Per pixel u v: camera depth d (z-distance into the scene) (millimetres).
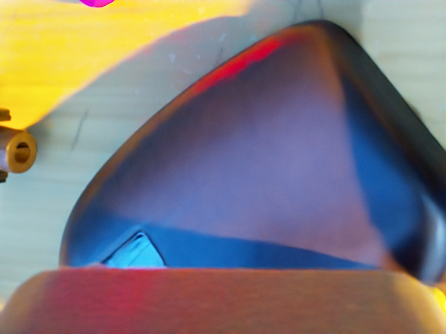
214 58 192
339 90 164
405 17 169
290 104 168
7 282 233
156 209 184
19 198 227
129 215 188
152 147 186
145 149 187
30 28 219
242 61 177
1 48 224
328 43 168
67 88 215
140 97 204
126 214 188
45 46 217
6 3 222
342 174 164
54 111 218
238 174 174
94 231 193
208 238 178
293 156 168
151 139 187
